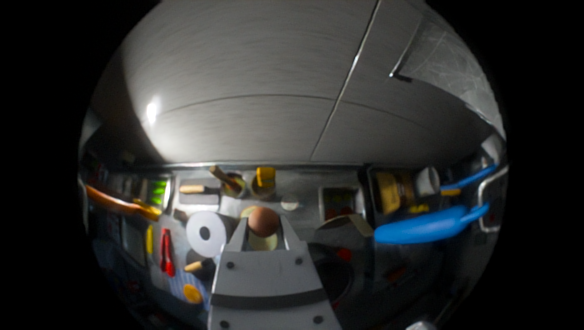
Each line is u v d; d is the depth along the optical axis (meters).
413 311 0.522
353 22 0.077
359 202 0.436
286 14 0.077
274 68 0.159
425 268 1.037
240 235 0.133
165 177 0.405
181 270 0.307
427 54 0.057
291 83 0.188
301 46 0.125
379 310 0.837
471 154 0.711
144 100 0.126
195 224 0.314
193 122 0.243
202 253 0.286
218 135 0.307
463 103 0.090
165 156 0.368
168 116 0.200
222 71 0.148
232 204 0.440
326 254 0.282
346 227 0.385
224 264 0.080
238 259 0.089
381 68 0.138
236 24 0.080
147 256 0.274
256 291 0.063
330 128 0.307
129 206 0.125
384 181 0.482
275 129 0.307
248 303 0.052
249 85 0.185
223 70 0.146
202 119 0.242
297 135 0.334
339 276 0.252
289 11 0.072
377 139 0.343
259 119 0.270
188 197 0.415
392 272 0.363
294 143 0.371
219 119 0.253
